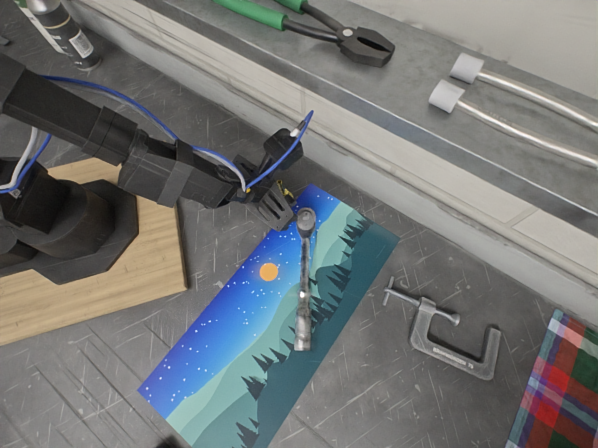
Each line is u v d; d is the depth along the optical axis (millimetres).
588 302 455
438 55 272
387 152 493
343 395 455
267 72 523
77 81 304
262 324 498
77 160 650
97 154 293
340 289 520
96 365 479
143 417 448
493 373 451
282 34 289
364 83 259
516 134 220
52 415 451
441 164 440
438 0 261
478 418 440
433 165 452
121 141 296
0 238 497
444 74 262
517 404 446
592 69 234
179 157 329
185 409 449
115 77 756
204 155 649
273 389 458
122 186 323
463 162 228
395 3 284
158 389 461
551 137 231
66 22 672
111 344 492
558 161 222
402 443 429
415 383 460
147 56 739
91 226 499
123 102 336
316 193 601
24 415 452
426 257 544
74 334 499
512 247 466
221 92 650
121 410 452
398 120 235
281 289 522
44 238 465
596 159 207
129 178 319
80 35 710
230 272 539
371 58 259
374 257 543
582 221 205
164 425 443
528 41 245
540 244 443
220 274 538
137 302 505
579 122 227
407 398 452
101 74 762
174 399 455
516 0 230
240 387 460
